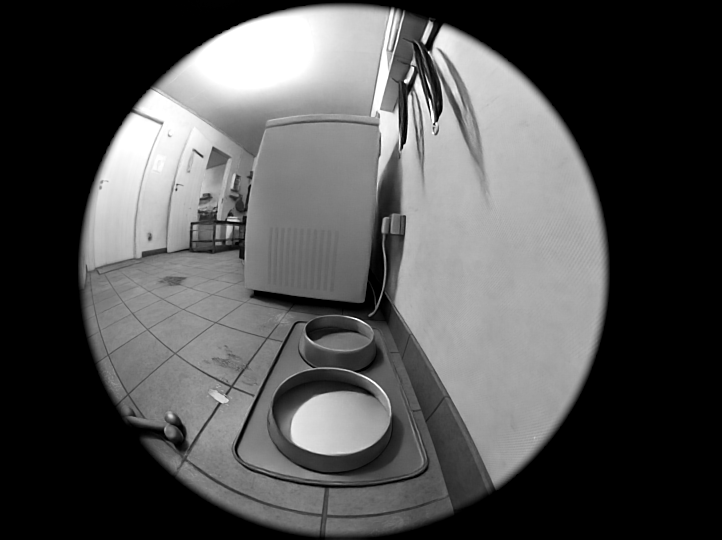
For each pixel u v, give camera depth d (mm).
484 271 163
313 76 1070
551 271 58
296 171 574
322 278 649
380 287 776
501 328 118
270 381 266
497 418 67
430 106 150
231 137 2309
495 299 137
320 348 330
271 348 378
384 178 882
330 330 491
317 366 327
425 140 313
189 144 1210
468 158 171
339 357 321
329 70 966
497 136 92
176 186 1328
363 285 652
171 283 605
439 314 267
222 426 128
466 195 196
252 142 2775
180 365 202
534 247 81
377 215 1081
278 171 574
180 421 79
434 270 307
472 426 94
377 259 968
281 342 412
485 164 136
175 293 515
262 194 592
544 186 52
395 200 638
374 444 122
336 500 52
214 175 3634
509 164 92
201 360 251
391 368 346
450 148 214
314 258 635
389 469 102
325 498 54
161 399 92
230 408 172
